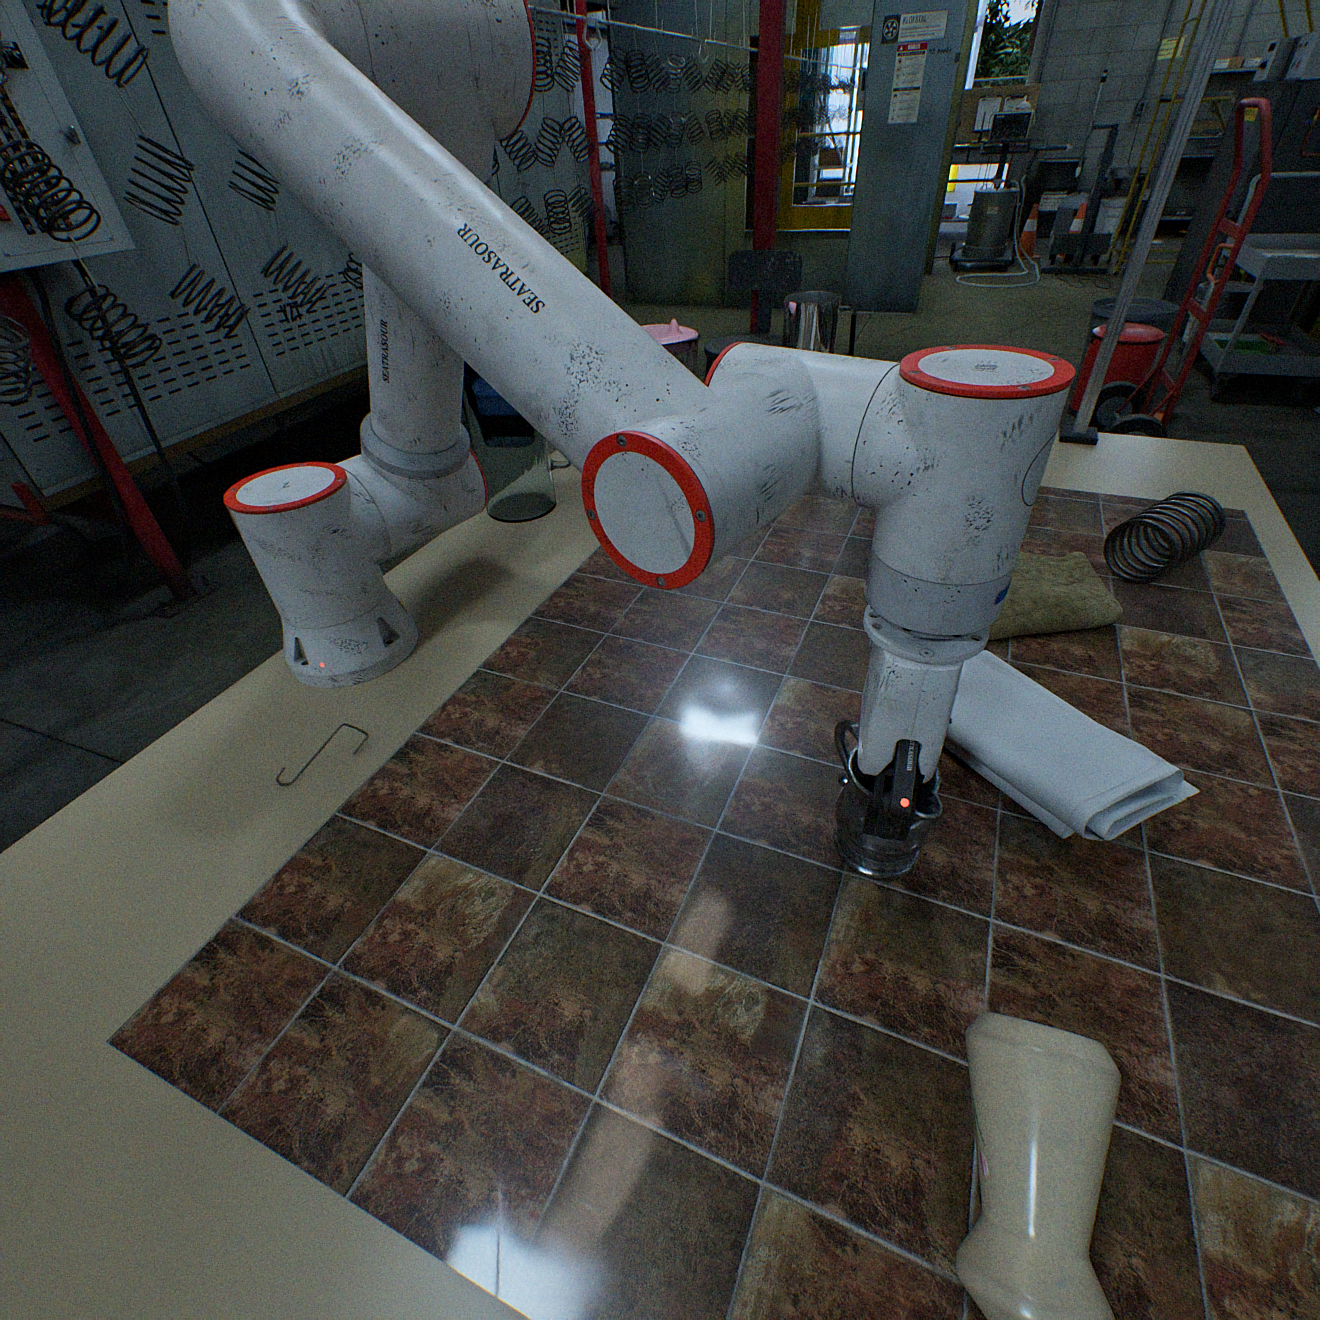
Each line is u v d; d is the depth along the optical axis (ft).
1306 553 7.776
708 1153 1.326
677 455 0.961
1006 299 18.220
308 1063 1.490
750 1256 1.204
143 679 6.959
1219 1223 1.209
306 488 2.235
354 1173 1.328
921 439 1.087
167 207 7.250
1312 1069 1.390
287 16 1.192
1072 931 1.643
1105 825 1.652
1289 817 1.867
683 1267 1.197
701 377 14.080
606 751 2.185
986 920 1.675
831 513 3.392
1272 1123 1.321
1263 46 22.173
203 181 7.533
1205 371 12.880
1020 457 1.053
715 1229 1.235
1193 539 2.673
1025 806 1.888
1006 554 1.174
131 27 6.668
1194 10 22.252
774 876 1.799
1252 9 21.760
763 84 7.783
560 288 1.078
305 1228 1.267
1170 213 24.214
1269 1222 1.207
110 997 1.631
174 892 1.852
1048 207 25.218
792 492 1.169
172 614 7.850
